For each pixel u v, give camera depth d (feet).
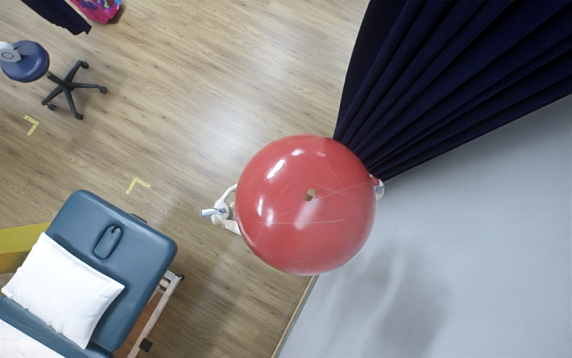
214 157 7.084
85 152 7.139
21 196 6.963
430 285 2.061
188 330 6.398
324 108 7.278
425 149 2.708
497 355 1.287
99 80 7.475
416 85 1.935
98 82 7.465
